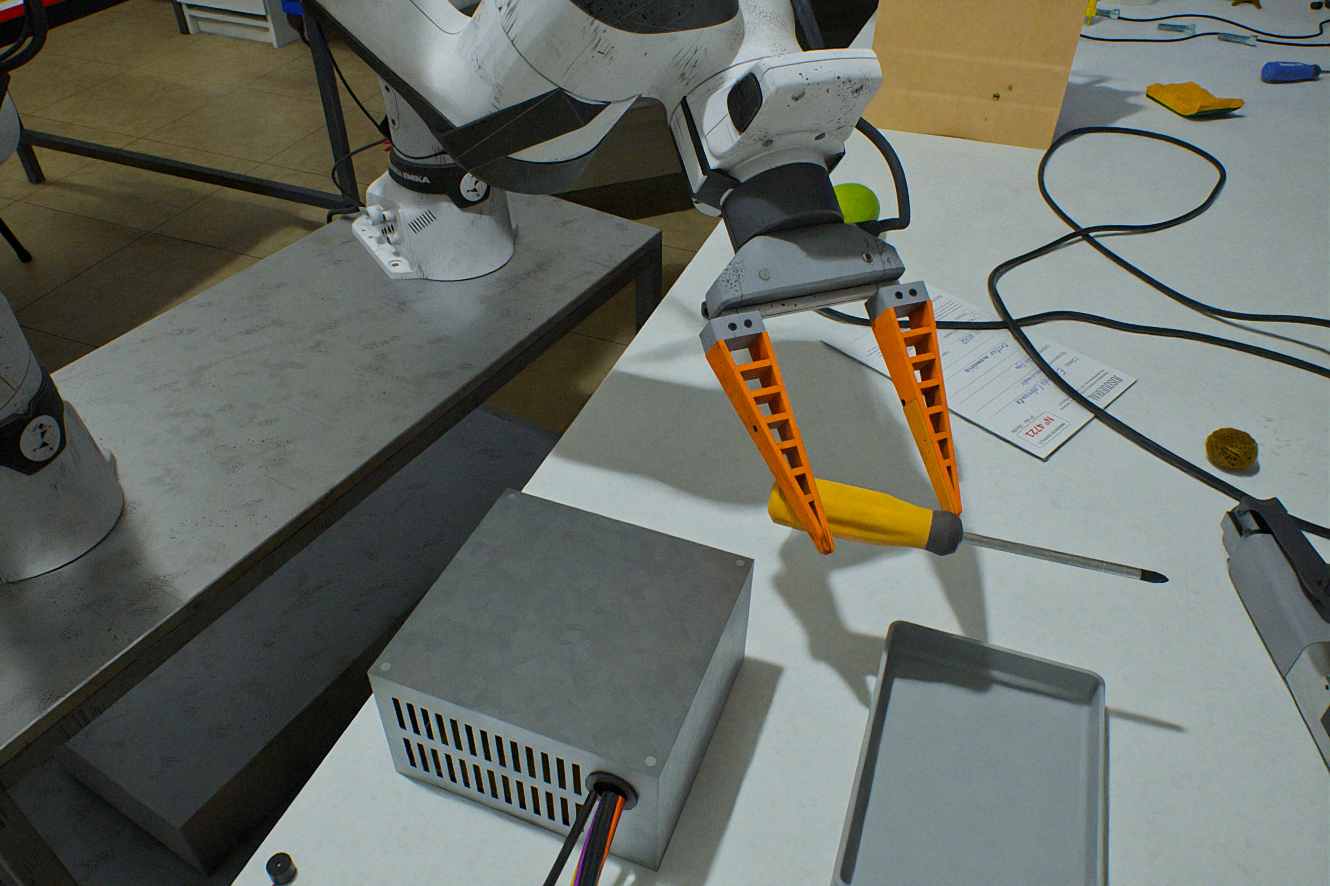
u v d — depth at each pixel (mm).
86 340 2184
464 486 1372
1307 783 530
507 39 503
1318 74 1323
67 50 3570
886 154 584
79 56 3525
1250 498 637
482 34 518
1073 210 1034
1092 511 688
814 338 846
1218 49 1424
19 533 800
